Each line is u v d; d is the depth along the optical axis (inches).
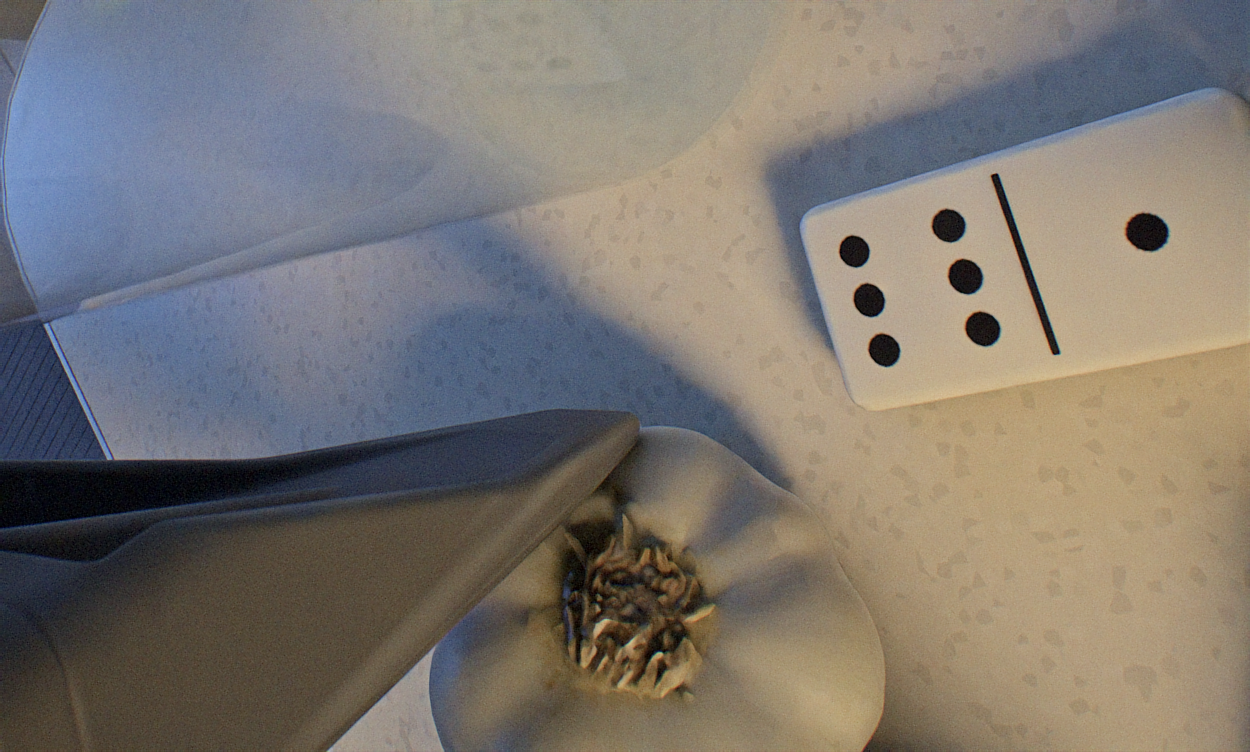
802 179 5.74
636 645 4.68
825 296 5.28
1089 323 4.57
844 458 5.47
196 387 8.73
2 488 4.75
